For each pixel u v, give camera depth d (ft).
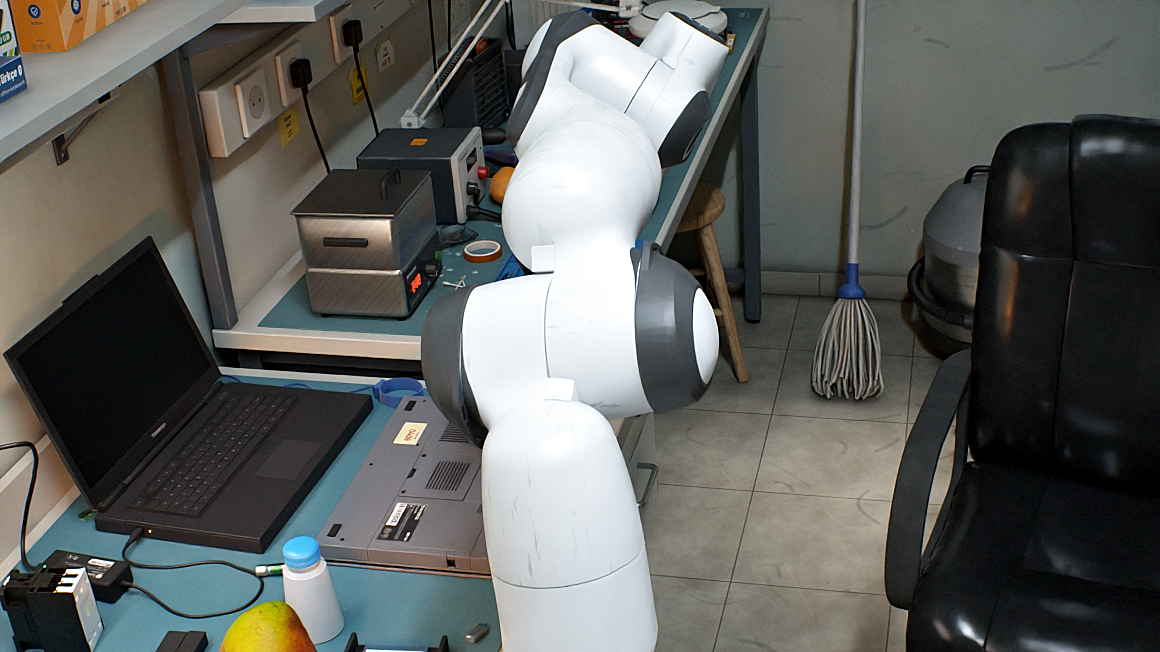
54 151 5.862
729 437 11.188
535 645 3.169
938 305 11.618
